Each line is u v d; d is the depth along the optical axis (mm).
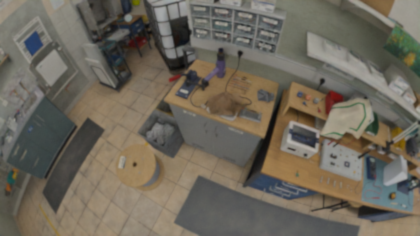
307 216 1337
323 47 648
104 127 2035
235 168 1704
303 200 1446
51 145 1562
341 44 683
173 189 1593
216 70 1109
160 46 2337
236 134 1097
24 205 1191
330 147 854
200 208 1476
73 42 1848
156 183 1609
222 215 1430
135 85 2458
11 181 968
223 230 1344
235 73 1220
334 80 855
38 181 1490
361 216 1062
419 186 505
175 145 1672
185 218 1419
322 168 814
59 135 1682
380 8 282
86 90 2482
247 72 1227
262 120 983
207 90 1130
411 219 794
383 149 707
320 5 584
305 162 857
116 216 1393
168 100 1093
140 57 2893
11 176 989
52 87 1749
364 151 845
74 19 1660
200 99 1088
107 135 1963
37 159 1308
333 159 809
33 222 1084
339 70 809
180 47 2165
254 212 1428
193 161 1763
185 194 1562
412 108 429
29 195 1320
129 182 1345
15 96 1115
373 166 733
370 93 776
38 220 1135
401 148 630
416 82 446
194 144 1684
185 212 1454
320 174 805
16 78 1064
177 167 1727
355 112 696
